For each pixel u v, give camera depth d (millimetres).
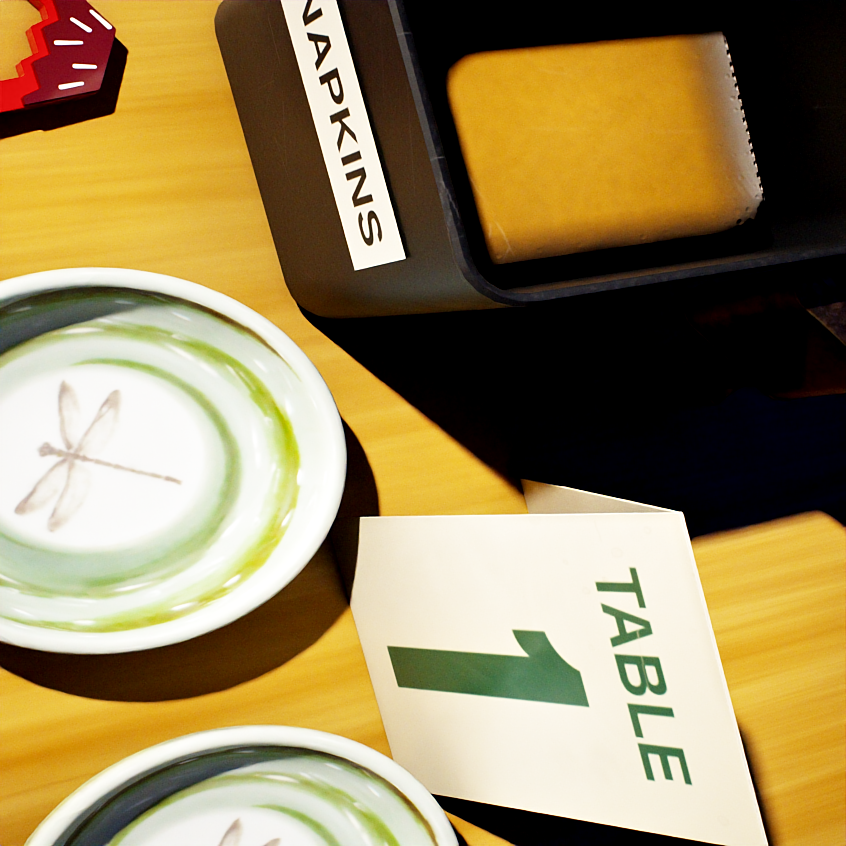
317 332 370
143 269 353
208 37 360
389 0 279
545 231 339
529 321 393
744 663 418
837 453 431
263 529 349
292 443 350
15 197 342
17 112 342
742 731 417
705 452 413
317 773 354
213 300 335
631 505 317
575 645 322
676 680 305
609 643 315
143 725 352
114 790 327
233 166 362
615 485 402
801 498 426
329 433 346
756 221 361
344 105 305
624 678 315
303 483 349
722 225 357
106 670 349
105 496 341
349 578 370
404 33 280
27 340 332
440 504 382
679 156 352
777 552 422
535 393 393
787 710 423
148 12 354
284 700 366
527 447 392
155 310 337
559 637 325
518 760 344
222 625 336
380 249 310
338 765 351
